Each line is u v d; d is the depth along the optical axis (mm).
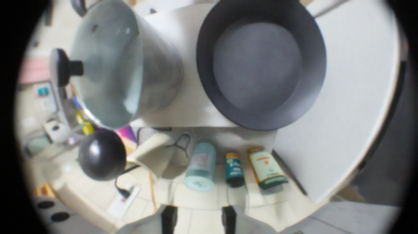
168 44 100
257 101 157
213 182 185
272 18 99
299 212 154
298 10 69
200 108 179
